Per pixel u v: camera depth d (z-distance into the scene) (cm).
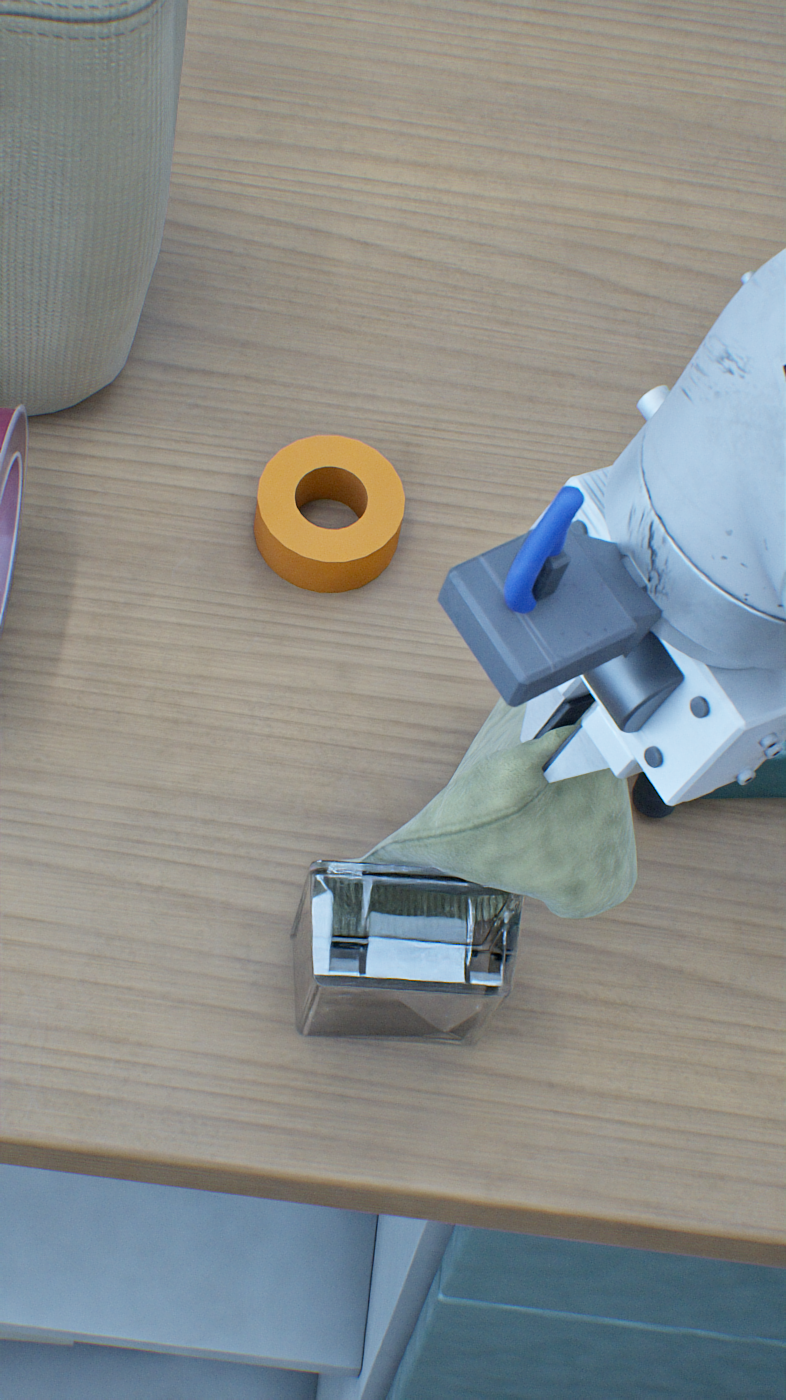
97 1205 137.2
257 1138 95.3
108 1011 96.8
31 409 105.6
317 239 111.6
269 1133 95.4
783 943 100.1
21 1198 137.1
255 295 110.2
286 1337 135.2
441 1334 115.9
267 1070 96.3
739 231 113.6
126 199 94.7
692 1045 98.1
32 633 102.9
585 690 84.2
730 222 113.8
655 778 80.8
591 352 110.4
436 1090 96.6
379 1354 126.8
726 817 102.1
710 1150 96.5
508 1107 96.5
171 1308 135.4
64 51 88.2
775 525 71.6
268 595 104.4
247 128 113.7
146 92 90.9
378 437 107.8
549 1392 121.8
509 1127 96.2
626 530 76.4
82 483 105.8
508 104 115.4
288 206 112.2
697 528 74.3
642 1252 104.2
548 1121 96.4
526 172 114.0
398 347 109.7
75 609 103.4
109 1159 95.2
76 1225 136.7
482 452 108.0
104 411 107.3
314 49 115.7
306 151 113.4
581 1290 108.9
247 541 105.3
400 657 103.8
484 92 115.5
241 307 109.9
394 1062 96.9
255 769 101.3
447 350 109.9
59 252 96.5
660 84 116.5
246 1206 137.9
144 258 98.8
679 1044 98.1
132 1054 96.2
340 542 103.1
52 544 104.5
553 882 86.8
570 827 86.7
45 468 105.9
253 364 108.8
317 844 100.2
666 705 79.7
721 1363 115.4
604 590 74.0
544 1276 107.9
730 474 72.9
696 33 117.9
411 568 105.4
